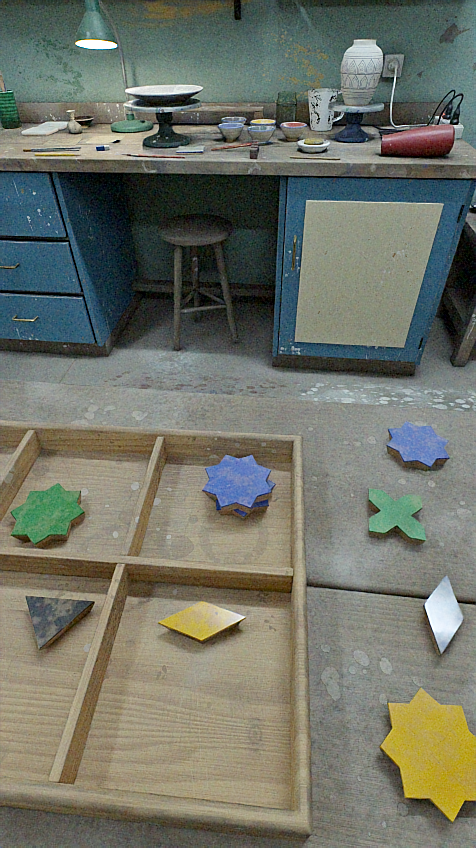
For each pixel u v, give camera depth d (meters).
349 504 0.363
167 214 2.047
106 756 0.236
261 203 1.964
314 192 1.356
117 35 1.520
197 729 0.245
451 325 2.093
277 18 1.550
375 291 1.538
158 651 0.275
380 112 1.676
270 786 0.226
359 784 0.231
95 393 0.475
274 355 1.794
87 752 0.238
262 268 2.163
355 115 1.444
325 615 0.296
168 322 2.152
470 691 0.262
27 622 0.289
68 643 0.279
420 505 0.348
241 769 0.231
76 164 1.375
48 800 0.203
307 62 1.619
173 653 0.274
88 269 1.693
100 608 0.296
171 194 1.986
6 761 0.235
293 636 0.260
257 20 1.560
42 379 1.826
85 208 1.634
